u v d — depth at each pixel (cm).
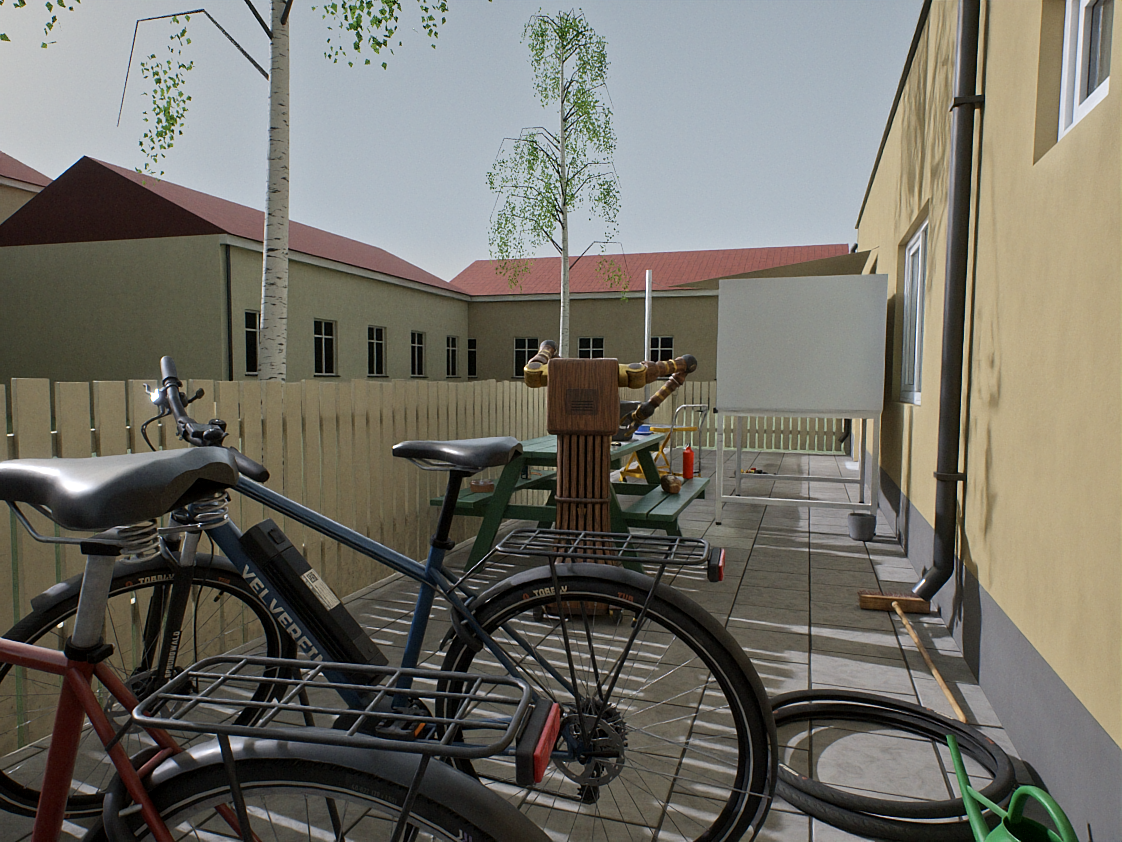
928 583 314.4
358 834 182.5
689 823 188.2
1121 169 162.4
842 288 535.0
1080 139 188.1
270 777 81.5
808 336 544.2
